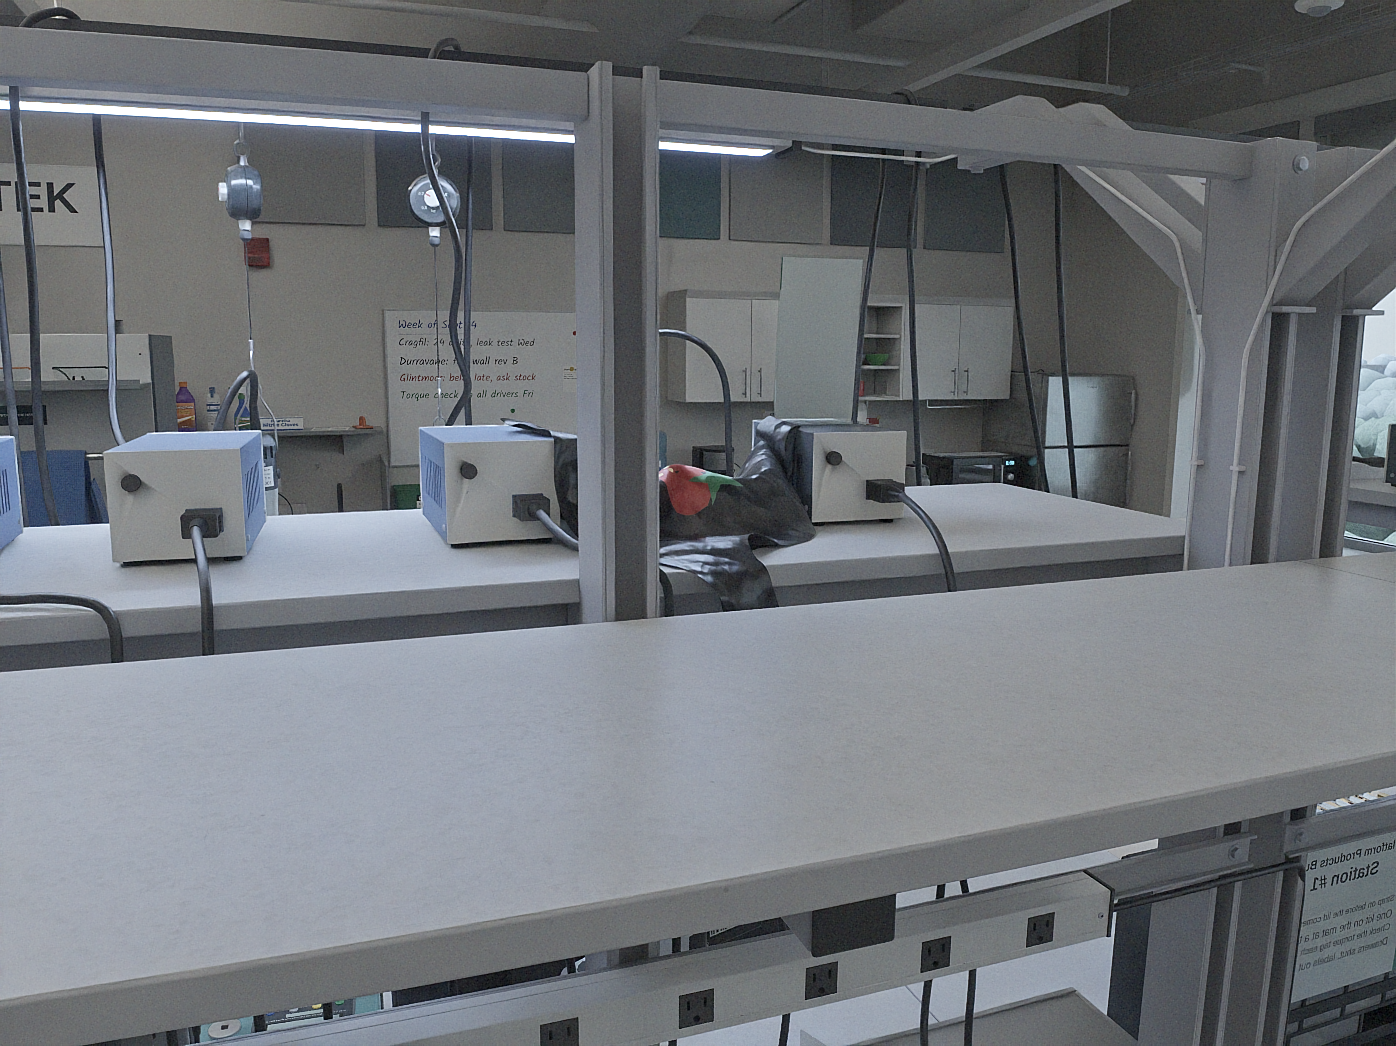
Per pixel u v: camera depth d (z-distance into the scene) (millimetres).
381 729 500
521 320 5681
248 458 855
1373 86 4756
